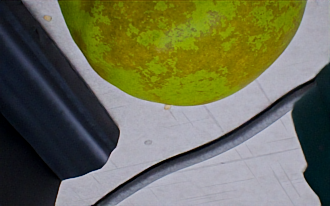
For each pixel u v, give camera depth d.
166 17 0.199
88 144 0.304
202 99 0.219
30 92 0.282
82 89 0.298
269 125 0.303
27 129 0.295
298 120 0.068
